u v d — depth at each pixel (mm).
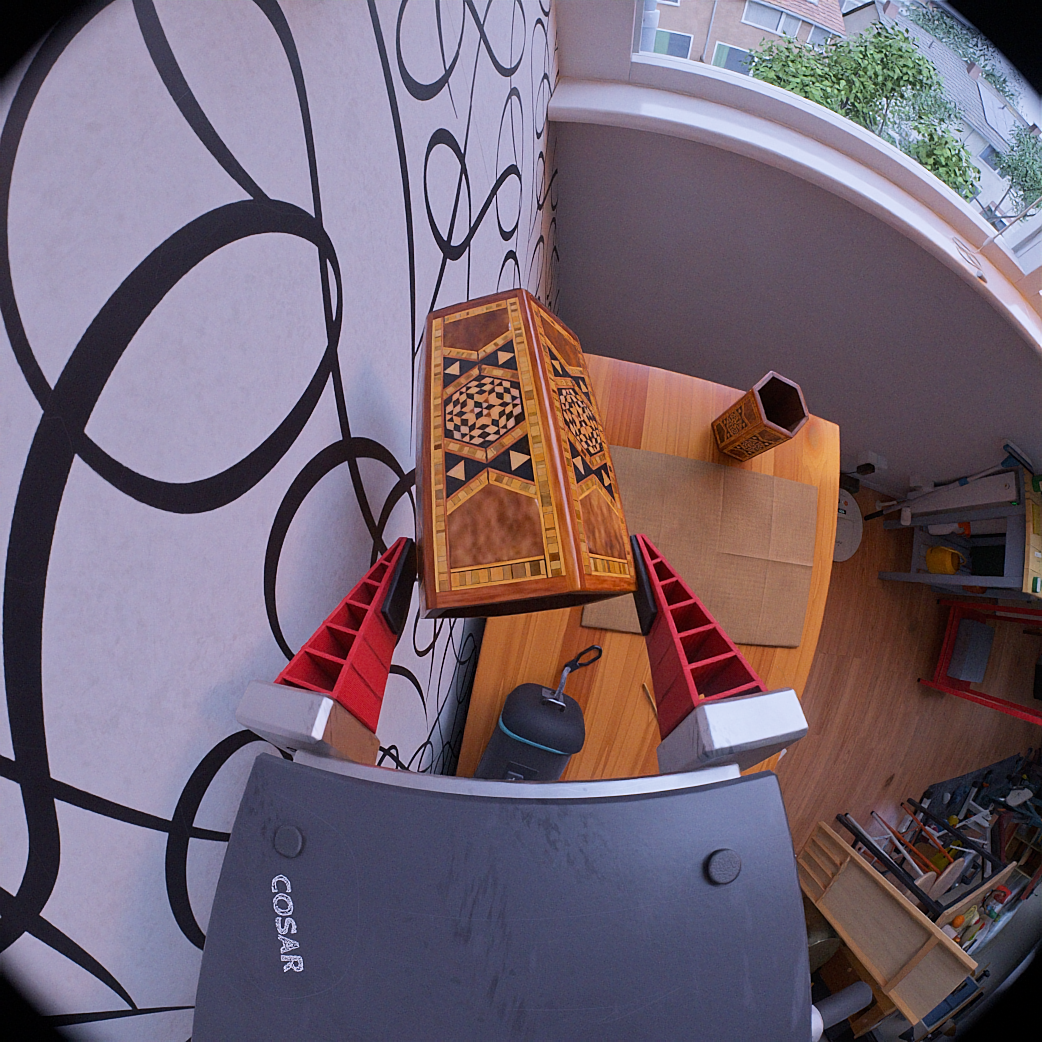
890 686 1088
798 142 199
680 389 390
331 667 81
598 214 465
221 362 66
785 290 480
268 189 55
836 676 1150
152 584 57
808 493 357
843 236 301
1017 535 428
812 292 449
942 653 940
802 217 313
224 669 82
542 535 81
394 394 160
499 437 91
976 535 852
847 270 357
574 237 534
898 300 340
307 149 57
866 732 1088
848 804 1052
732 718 55
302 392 100
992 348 251
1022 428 319
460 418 95
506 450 89
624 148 320
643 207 423
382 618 97
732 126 210
